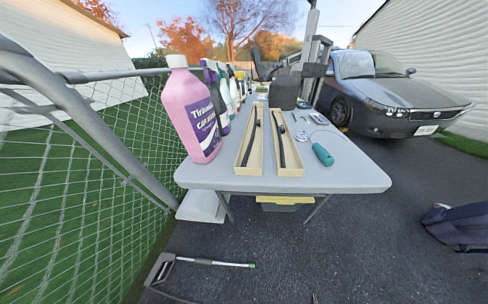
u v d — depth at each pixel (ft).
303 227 2.630
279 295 1.739
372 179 0.906
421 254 2.015
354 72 6.834
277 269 2.030
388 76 5.778
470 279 1.757
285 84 2.043
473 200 2.927
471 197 3.005
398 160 4.534
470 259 1.946
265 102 2.976
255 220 2.780
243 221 2.760
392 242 2.240
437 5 7.456
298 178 0.933
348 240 2.359
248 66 39.161
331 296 1.688
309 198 2.202
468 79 6.243
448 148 5.339
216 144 1.152
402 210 2.802
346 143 1.365
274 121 1.897
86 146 1.274
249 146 1.205
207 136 0.970
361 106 5.062
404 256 2.018
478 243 1.792
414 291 1.641
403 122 4.216
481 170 3.965
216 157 1.154
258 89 4.133
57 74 1.000
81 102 1.118
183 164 1.070
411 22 8.754
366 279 1.815
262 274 1.974
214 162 1.094
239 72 2.377
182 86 0.684
